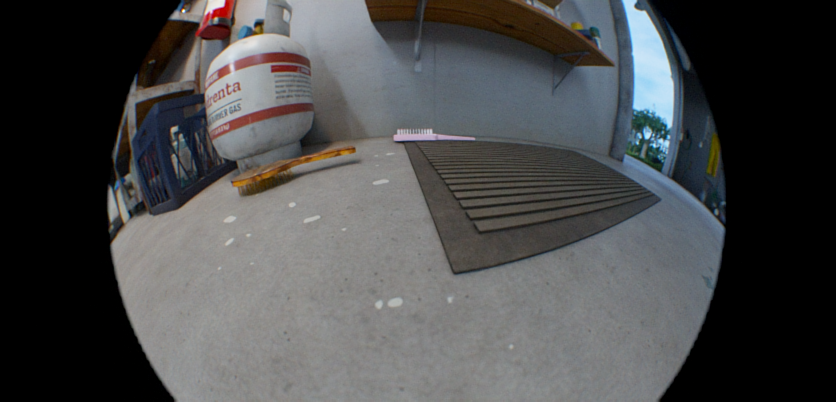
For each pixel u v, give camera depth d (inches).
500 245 4.59
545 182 8.37
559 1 7.09
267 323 2.48
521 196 6.86
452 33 17.07
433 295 3.53
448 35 17.23
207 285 2.64
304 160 10.09
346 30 15.40
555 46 14.83
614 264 3.34
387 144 18.18
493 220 5.40
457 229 5.29
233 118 8.00
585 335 2.02
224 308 2.33
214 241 4.36
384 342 2.62
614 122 23.95
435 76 20.33
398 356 2.39
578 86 20.58
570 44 12.24
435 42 17.74
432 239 5.16
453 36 17.32
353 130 22.93
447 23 16.21
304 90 12.54
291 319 2.73
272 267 3.88
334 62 17.61
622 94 18.81
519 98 22.34
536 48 17.69
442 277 3.96
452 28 16.65
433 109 22.71
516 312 2.97
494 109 23.20
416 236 5.28
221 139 8.34
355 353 2.37
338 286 3.66
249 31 6.43
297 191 8.33
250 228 5.36
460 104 22.60
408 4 11.75
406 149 15.05
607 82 19.02
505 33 16.26
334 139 23.15
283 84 9.99
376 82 19.99
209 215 6.08
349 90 20.02
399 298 3.48
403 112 22.54
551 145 24.49
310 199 7.48
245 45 5.82
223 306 2.37
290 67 9.89
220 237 4.63
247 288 3.09
